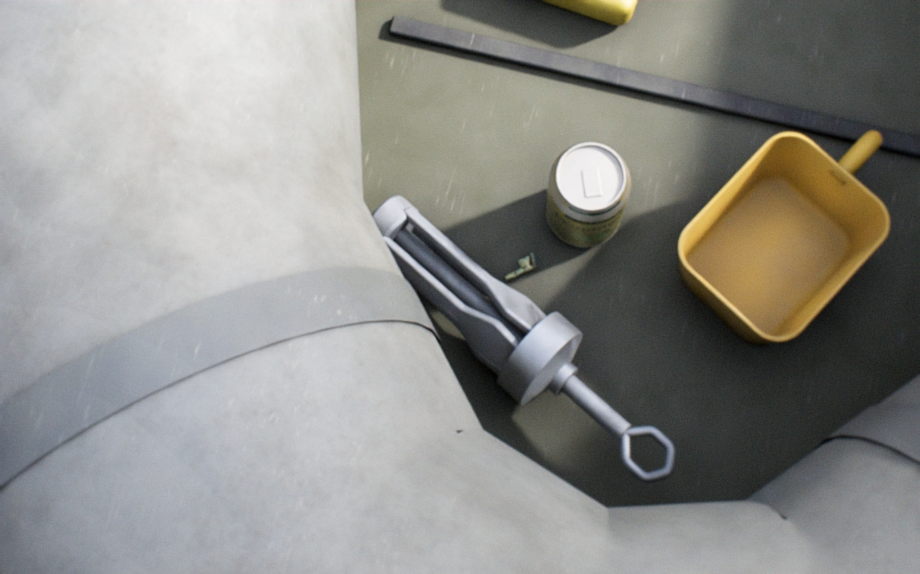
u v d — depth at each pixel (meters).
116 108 0.876
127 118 0.875
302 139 0.944
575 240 1.162
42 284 0.827
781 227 1.191
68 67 0.884
